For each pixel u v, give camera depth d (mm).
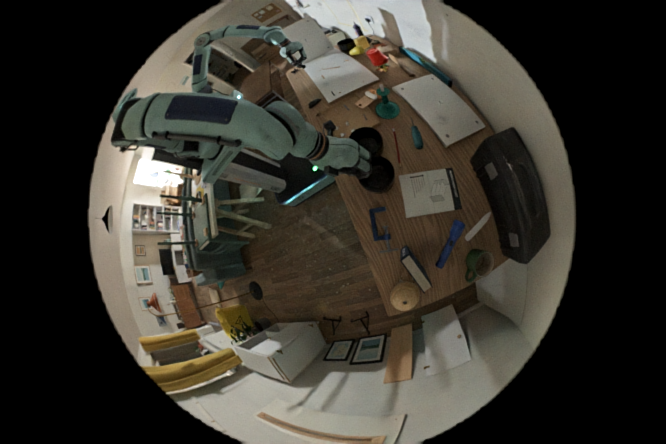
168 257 2665
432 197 477
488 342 382
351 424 247
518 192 209
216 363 747
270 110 193
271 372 767
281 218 1682
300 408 433
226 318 1531
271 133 192
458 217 436
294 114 203
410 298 404
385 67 528
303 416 347
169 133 118
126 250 1342
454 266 430
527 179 178
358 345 1155
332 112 642
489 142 251
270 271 1725
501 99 190
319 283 1470
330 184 1379
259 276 1801
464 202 428
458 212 437
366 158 370
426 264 475
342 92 612
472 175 412
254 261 1842
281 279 1656
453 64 296
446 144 439
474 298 877
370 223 563
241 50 1701
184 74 1287
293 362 891
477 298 861
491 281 662
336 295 1396
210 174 611
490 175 305
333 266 1423
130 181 1720
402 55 498
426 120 466
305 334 1184
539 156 128
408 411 240
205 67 327
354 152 305
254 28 229
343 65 620
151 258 2196
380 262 540
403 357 751
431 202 478
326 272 1447
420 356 709
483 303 786
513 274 420
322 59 684
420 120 492
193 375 402
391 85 535
